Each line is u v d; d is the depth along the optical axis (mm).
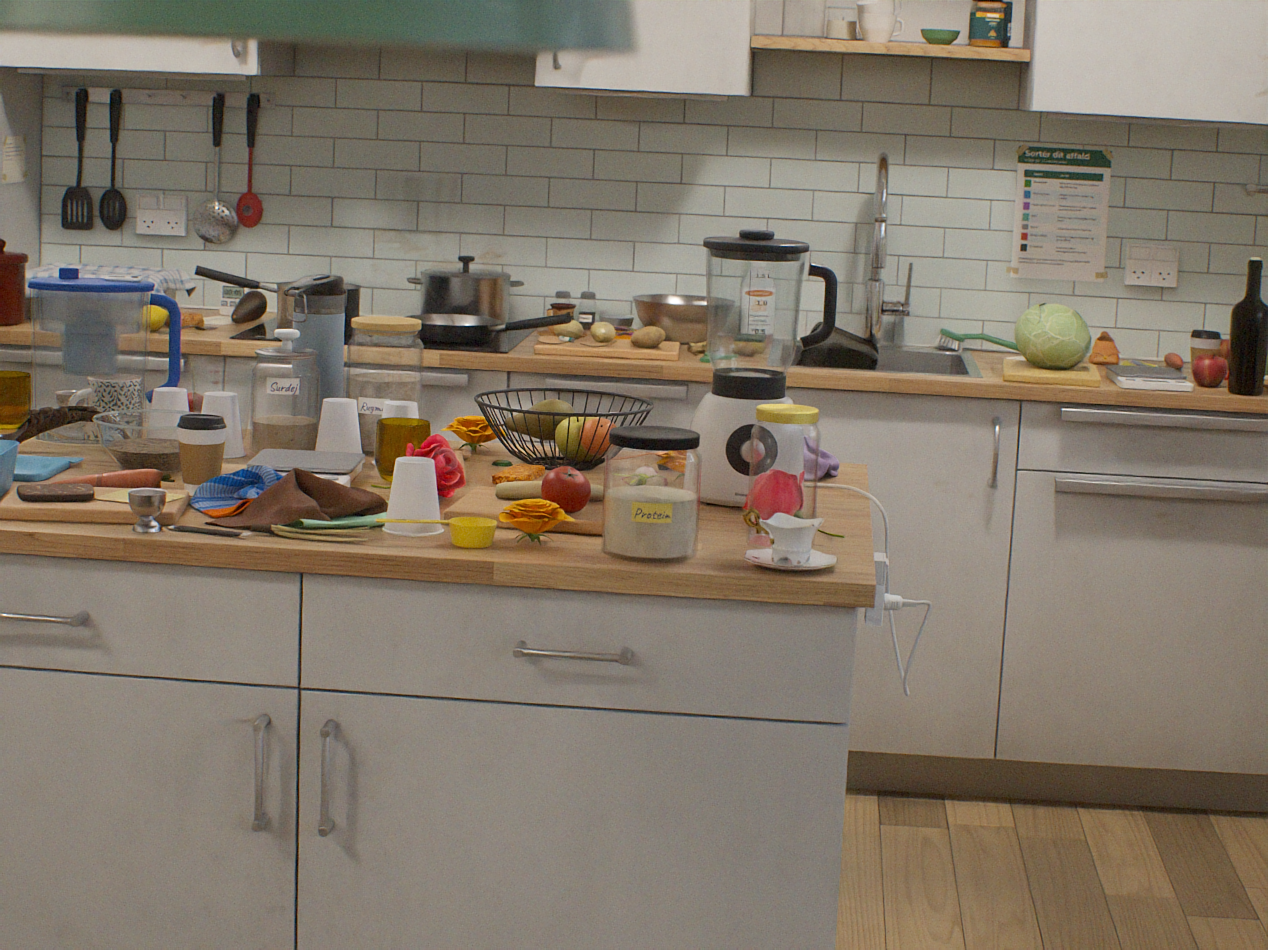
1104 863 4634
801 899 2931
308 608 2924
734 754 2909
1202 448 4826
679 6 5002
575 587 2872
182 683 2953
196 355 4966
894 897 4395
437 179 5442
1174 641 4891
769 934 2941
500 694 2921
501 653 2913
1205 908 4391
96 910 3010
